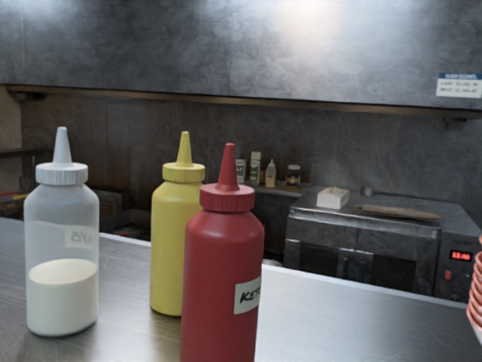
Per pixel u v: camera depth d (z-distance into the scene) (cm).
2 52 237.3
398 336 42.4
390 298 51.1
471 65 158.0
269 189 275.3
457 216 227.8
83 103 358.6
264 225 288.8
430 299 52.0
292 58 181.0
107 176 360.5
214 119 318.4
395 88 168.4
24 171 393.0
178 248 41.9
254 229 31.9
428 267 200.7
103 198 344.5
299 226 220.3
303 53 179.1
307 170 298.8
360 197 263.2
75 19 217.1
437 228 201.0
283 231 301.5
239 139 313.6
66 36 220.6
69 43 220.5
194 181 42.3
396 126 274.1
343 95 175.8
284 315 45.2
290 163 302.4
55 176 36.5
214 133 320.0
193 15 194.1
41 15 224.3
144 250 62.1
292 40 180.0
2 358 34.8
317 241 218.0
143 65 206.9
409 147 273.1
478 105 159.1
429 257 199.9
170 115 331.0
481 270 36.6
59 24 221.0
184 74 199.9
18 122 383.9
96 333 39.4
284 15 179.7
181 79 200.8
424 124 268.1
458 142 262.8
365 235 209.0
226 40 190.3
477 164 260.8
